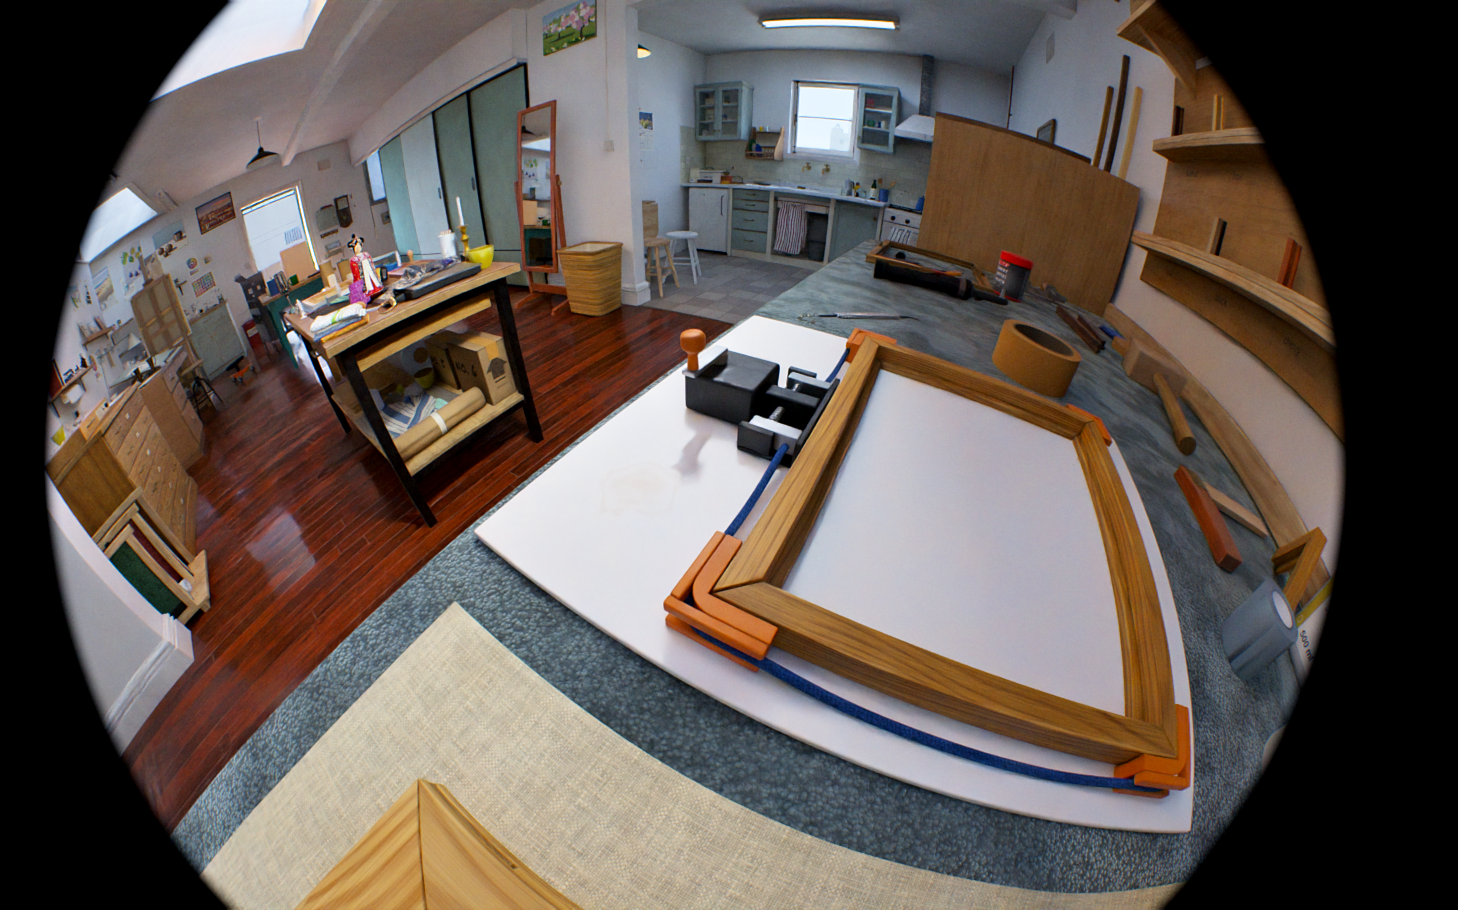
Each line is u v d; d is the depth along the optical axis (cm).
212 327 261.0
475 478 147.2
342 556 112.2
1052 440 25.8
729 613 14.1
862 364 29.7
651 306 295.8
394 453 105.5
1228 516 17.3
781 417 26.2
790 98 335.2
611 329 260.4
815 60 292.1
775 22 213.1
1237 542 14.7
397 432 129.9
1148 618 11.0
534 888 6.9
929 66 231.5
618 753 11.9
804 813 10.1
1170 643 10.9
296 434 173.7
